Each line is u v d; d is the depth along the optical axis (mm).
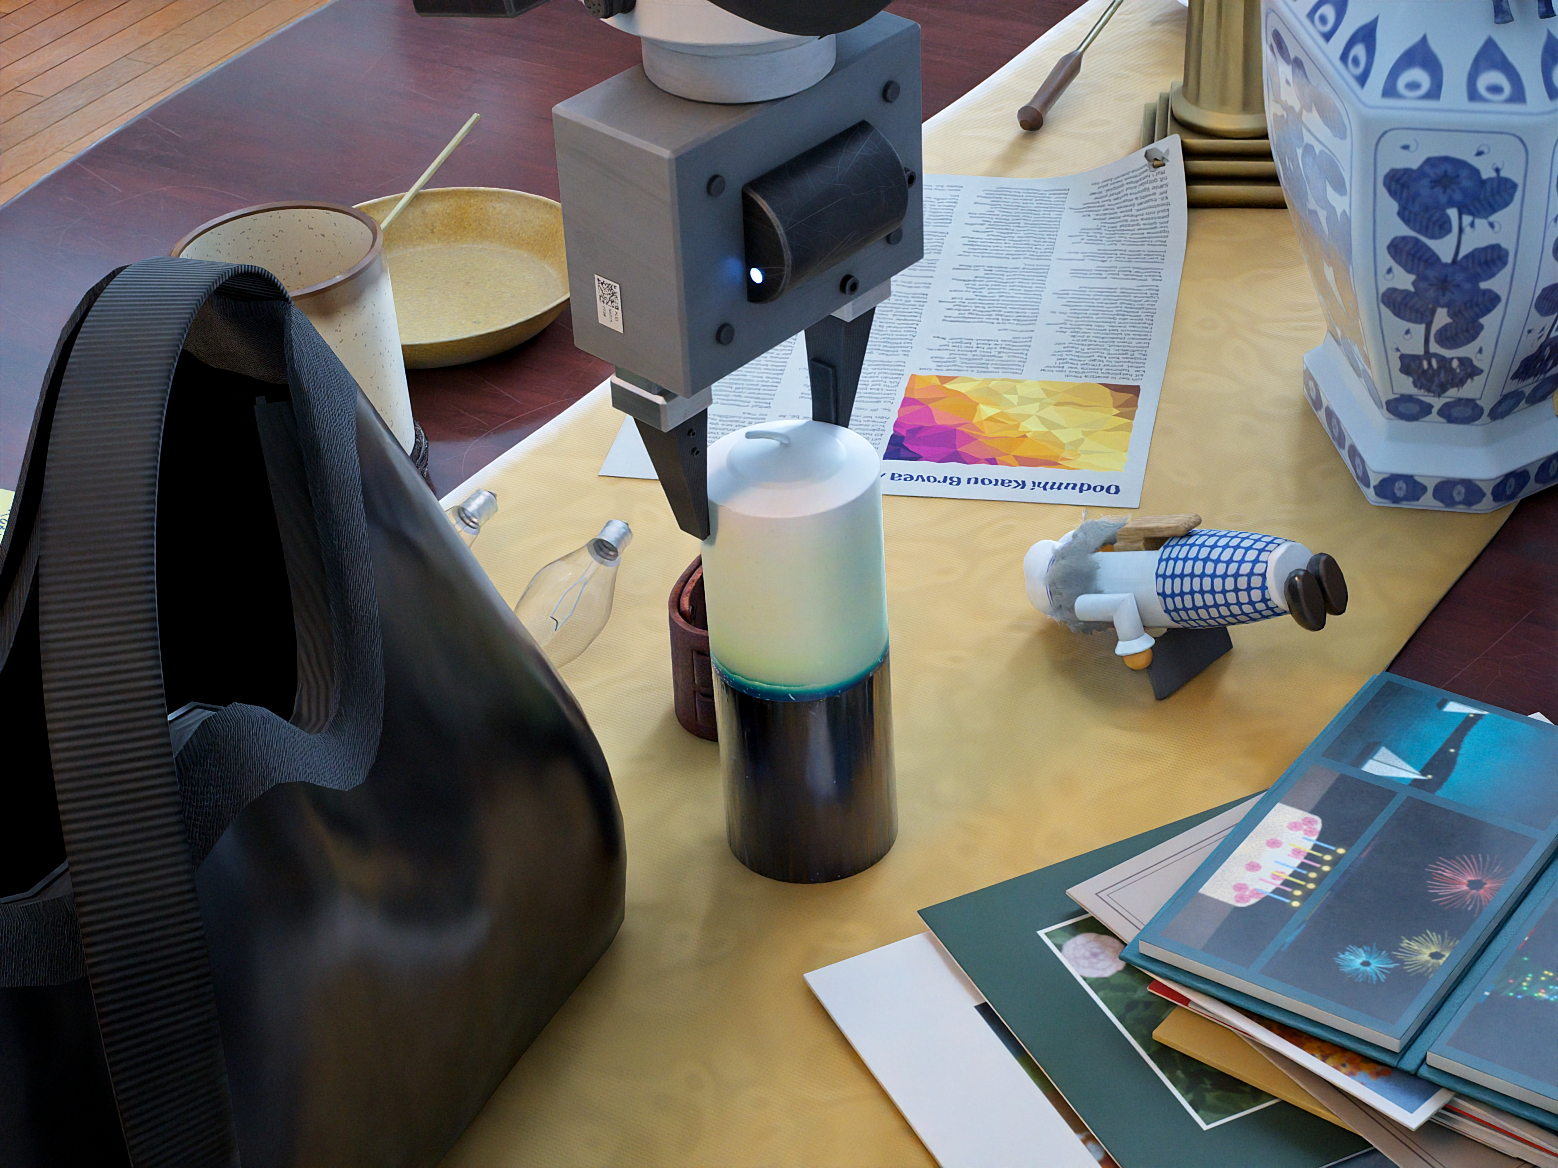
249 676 974
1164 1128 840
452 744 828
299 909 749
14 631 842
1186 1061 862
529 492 1163
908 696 1035
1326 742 935
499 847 844
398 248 1341
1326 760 927
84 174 1443
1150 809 972
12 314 1324
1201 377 1208
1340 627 1052
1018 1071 868
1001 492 1143
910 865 957
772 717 917
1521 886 872
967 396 1206
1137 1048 868
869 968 909
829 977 906
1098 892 915
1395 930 857
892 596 1088
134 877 689
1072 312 1259
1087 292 1274
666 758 1014
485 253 1337
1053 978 895
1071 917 918
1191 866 924
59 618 697
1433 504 1110
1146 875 921
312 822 754
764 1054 887
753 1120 863
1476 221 1018
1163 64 1468
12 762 901
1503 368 1069
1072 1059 865
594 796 893
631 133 792
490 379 1247
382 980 792
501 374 1250
